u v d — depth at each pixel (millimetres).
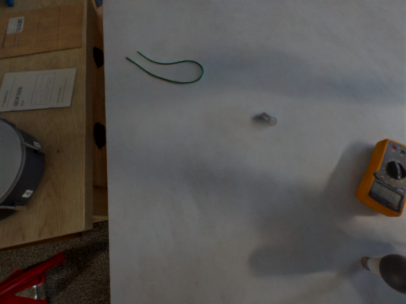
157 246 398
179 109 504
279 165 455
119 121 492
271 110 504
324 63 555
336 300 368
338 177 446
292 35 591
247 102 512
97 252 1133
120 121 492
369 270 366
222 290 373
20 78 566
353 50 572
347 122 493
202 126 488
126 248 396
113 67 549
